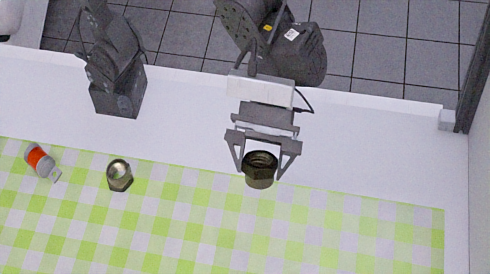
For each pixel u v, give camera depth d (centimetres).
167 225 119.9
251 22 85.8
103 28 117.7
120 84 128.2
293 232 117.1
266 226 118.1
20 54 145.4
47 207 124.0
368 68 236.8
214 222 119.4
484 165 107.6
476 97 116.7
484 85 114.2
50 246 119.7
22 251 119.6
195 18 256.8
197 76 138.1
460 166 121.4
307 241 115.9
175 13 259.1
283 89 80.7
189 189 123.5
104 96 129.9
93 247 118.8
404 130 126.5
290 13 90.9
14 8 210.6
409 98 228.4
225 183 123.5
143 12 260.8
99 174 126.9
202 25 254.5
